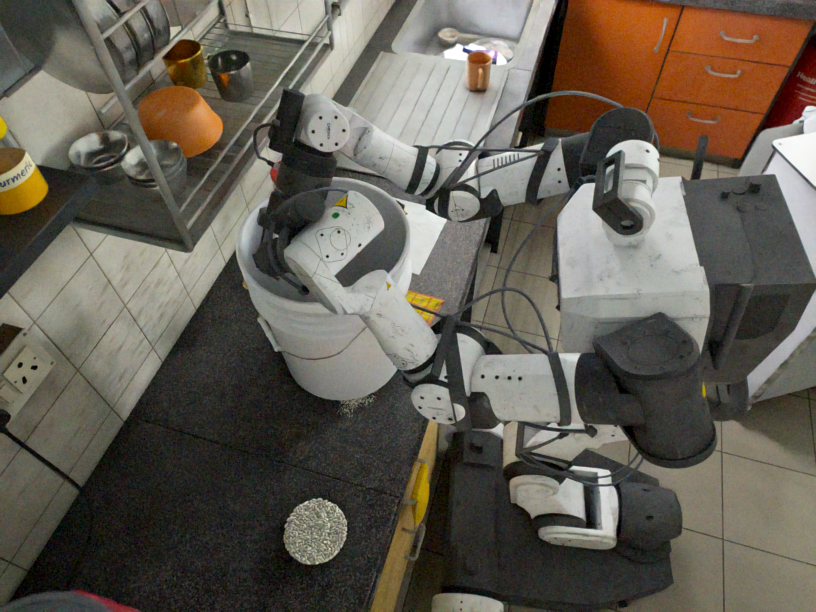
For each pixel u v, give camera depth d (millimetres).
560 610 1703
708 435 702
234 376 1293
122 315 1150
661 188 854
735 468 1997
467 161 1020
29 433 988
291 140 937
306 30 1632
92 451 1154
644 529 1571
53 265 957
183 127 938
